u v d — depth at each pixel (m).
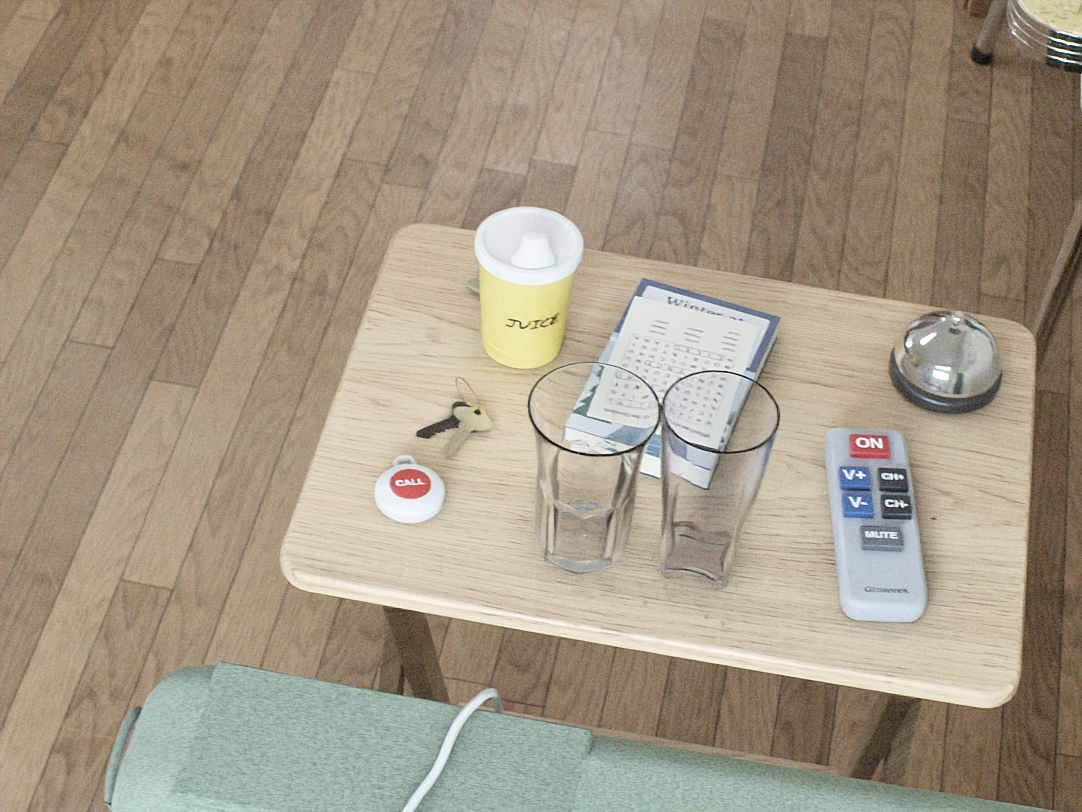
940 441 1.702
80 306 2.743
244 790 1.472
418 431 1.678
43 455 2.566
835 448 1.664
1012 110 3.119
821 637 1.562
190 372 2.672
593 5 3.238
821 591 1.592
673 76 3.128
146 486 2.541
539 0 3.240
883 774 1.868
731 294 1.806
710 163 2.997
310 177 2.935
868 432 1.678
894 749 1.859
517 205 2.915
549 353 1.729
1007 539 1.635
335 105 3.044
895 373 1.734
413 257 1.818
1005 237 2.924
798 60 3.171
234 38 3.141
